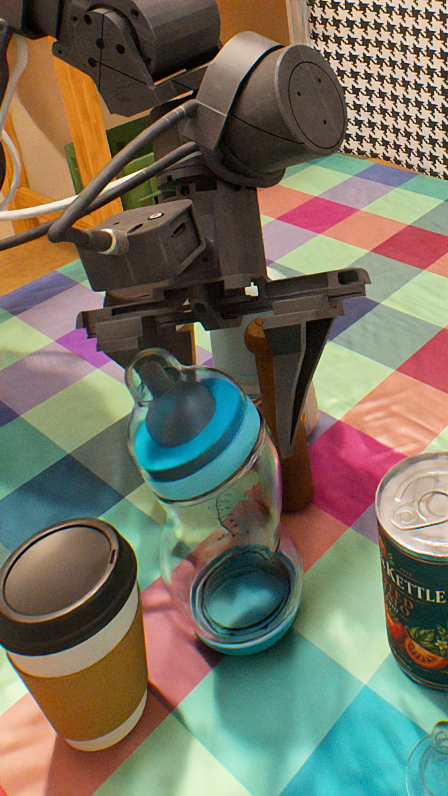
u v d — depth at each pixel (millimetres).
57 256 2358
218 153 408
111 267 351
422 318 704
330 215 908
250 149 405
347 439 570
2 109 500
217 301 423
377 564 471
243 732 388
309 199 951
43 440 591
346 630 434
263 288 431
